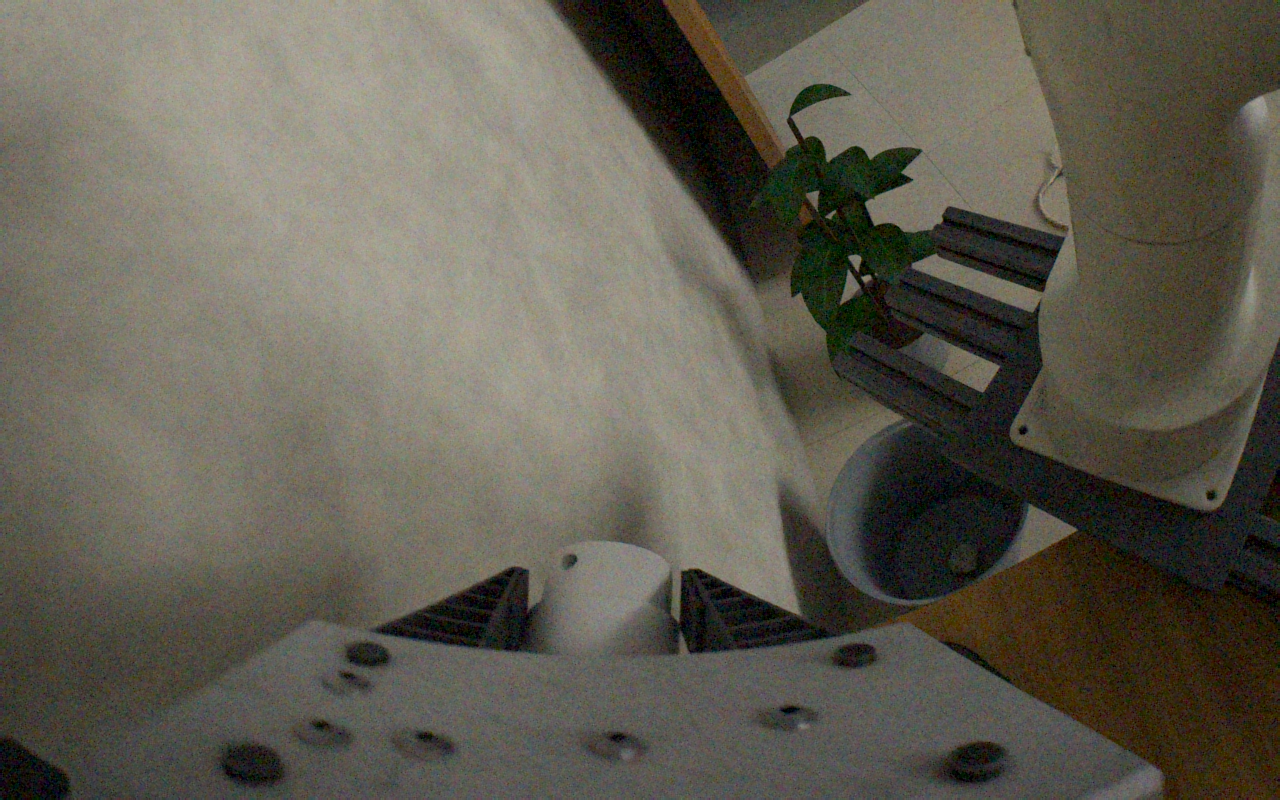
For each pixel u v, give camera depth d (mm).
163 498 167
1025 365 262
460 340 393
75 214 205
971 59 1574
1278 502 111
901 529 736
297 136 367
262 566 181
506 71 767
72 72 237
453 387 357
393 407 305
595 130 970
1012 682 143
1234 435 138
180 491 175
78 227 204
